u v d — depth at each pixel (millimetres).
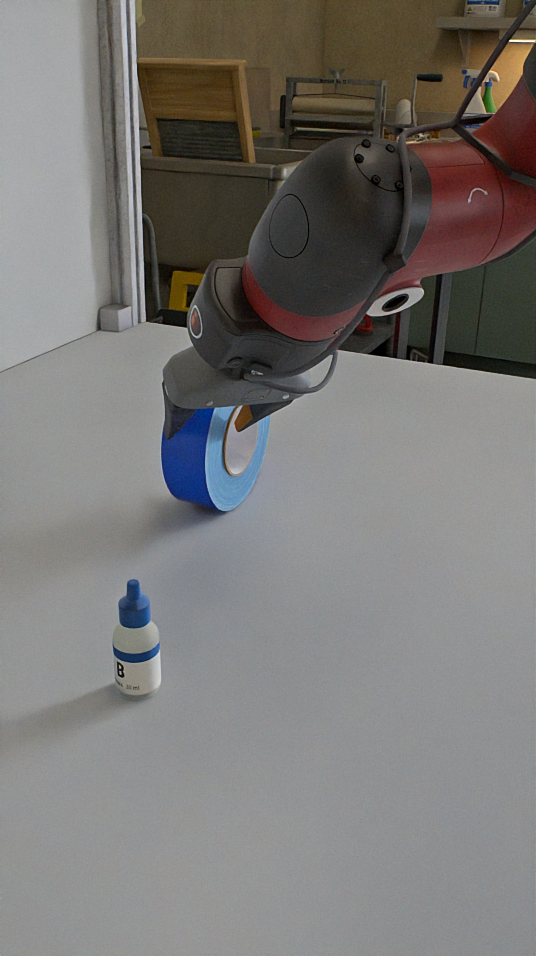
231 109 2234
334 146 513
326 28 3834
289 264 537
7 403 1103
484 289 3399
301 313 563
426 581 742
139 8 2589
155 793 518
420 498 887
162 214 2463
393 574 751
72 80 1235
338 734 568
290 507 861
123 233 1378
